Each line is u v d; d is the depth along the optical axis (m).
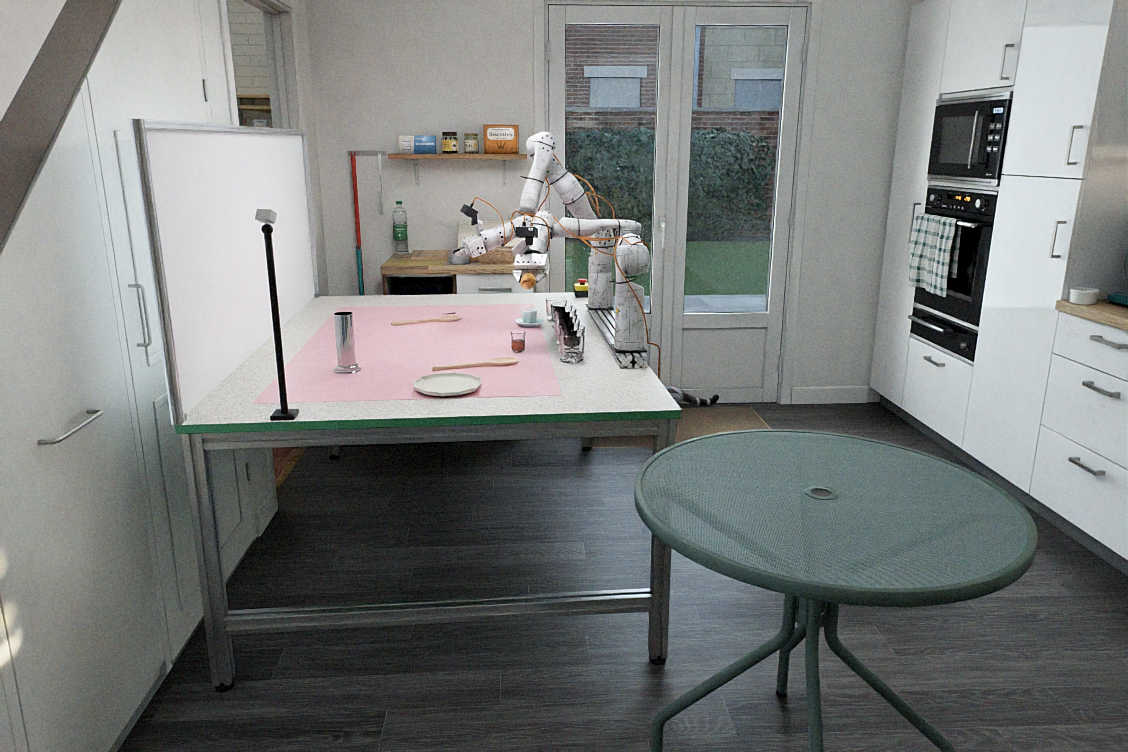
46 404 1.760
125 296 2.118
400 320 3.246
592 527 3.225
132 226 2.147
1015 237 3.363
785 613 1.826
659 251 4.480
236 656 2.423
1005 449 3.451
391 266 3.913
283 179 3.215
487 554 3.014
